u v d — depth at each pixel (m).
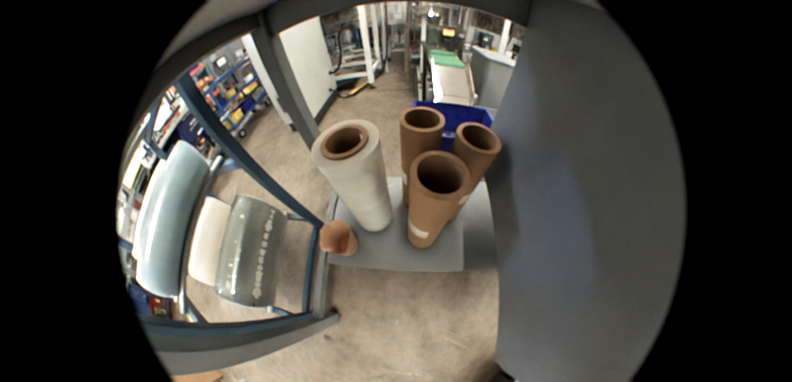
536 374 0.100
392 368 0.506
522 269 0.228
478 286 0.655
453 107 0.745
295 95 0.288
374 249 0.555
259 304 0.340
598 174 0.085
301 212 0.548
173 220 0.103
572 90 0.090
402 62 1.818
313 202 0.855
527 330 0.169
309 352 0.519
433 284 0.672
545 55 0.104
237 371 0.327
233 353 0.097
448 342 0.554
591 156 0.092
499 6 0.089
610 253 0.065
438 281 0.676
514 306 0.226
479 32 2.144
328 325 0.492
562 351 0.083
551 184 0.171
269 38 0.126
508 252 0.283
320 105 1.104
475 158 0.279
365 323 0.602
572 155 0.123
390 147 1.003
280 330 0.264
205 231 0.331
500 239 0.321
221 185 0.986
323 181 0.912
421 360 0.522
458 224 0.585
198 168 0.175
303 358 0.498
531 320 0.169
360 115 1.178
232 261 0.304
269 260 0.428
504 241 0.303
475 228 0.576
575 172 0.122
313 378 0.449
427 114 0.329
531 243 0.214
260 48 0.135
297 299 0.635
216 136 0.168
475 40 2.396
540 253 0.188
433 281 0.677
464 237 0.564
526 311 0.189
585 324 0.069
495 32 0.801
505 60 0.630
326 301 0.640
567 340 0.085
